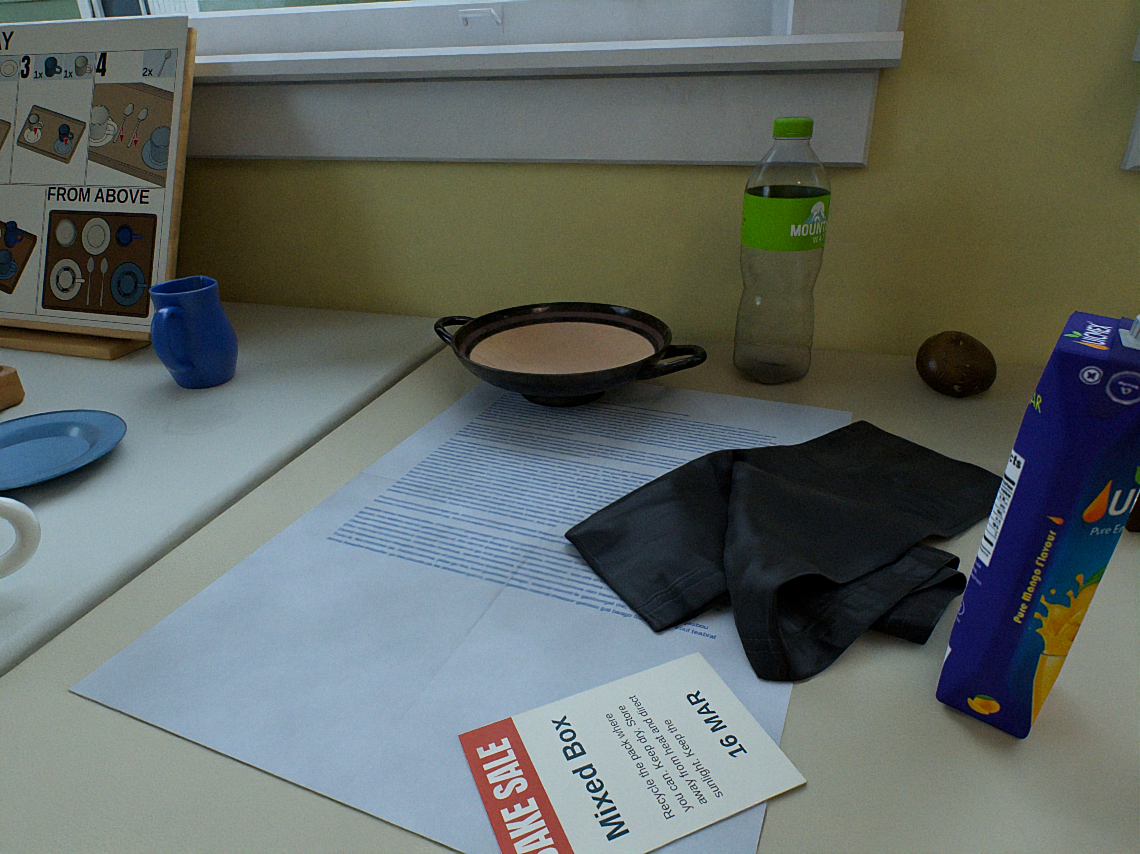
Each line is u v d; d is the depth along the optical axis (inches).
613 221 28.45
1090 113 22.58
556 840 10.46
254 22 32.06
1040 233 24.28
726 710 12.45
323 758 11.84
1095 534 10.14
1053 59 22.31
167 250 28.30
